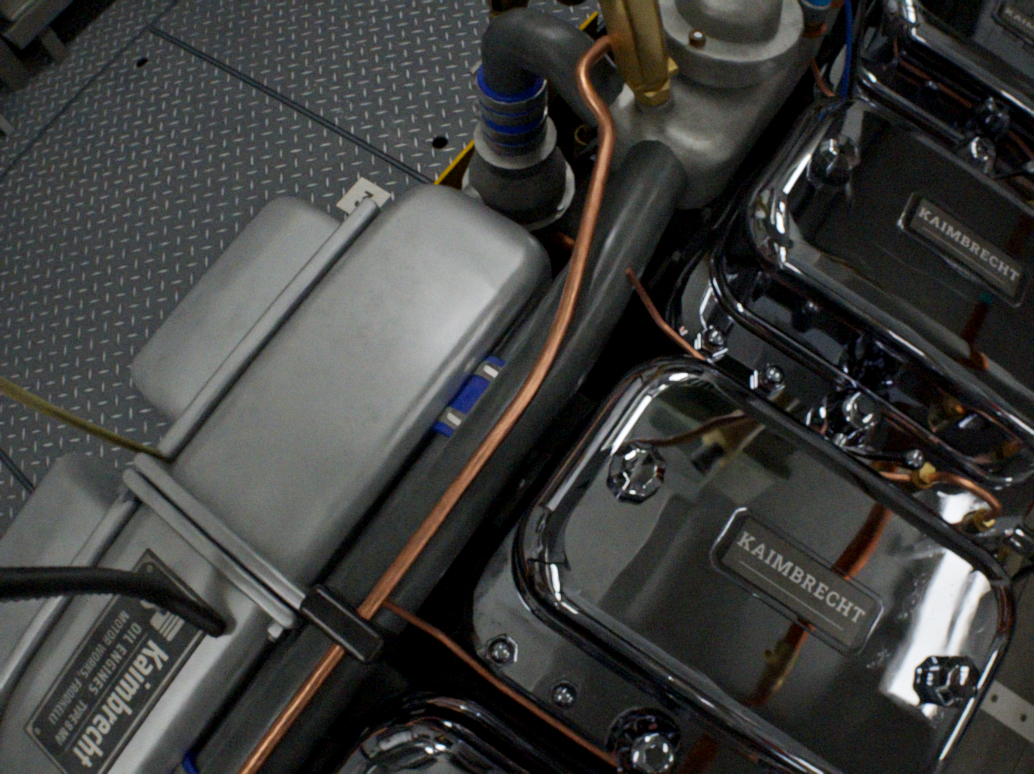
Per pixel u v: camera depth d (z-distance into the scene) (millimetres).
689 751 422
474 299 507
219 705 435
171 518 451
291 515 462
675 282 541
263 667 439
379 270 517
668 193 471
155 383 512
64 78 1185
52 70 1196
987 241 427
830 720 344
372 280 514
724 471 388
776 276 448
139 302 1019
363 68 1146
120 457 943
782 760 347
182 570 451
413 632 1009
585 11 1175
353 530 474
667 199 472
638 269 470
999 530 458
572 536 380
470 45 1155
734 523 376
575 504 385
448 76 1134
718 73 456
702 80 480
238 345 505
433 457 476
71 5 1259
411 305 507
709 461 390
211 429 483
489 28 489
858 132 459
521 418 440
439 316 504
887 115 465
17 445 952
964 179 447
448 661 900
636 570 373
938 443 470
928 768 332
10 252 1062
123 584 362
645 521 381
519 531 397
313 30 1182
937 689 331
